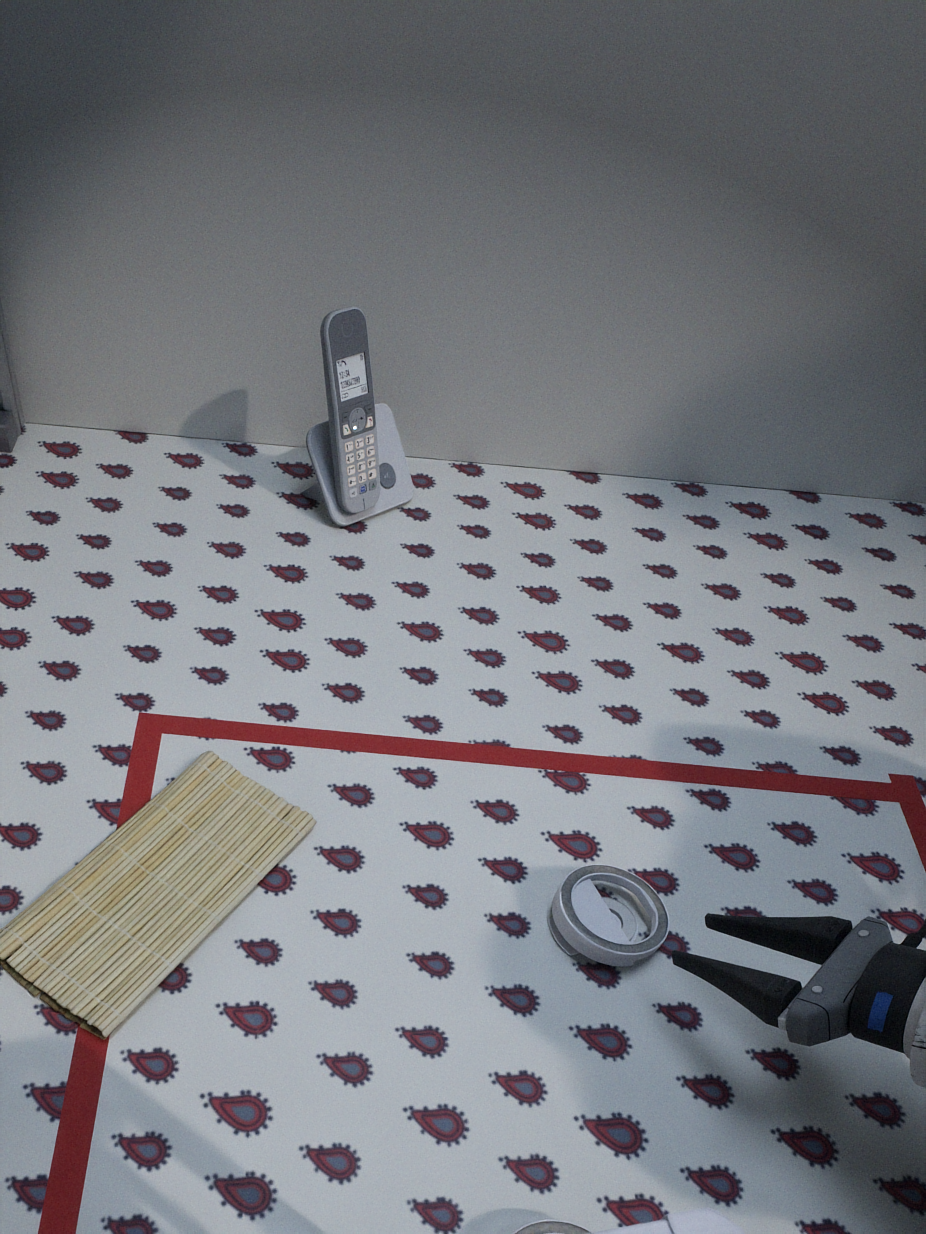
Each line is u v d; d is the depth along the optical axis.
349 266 0.859
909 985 0.506
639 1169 0.595
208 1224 0.557
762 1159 0.605
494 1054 0.631
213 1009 0.634
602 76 0.744
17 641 0.810
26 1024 0.617
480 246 0.843
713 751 0.800
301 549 0.907
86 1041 0.614
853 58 0.731
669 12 0.713
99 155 0.796
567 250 0.843
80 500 0.923
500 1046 0.634
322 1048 0.624
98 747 0.752
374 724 0.788
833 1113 0.626
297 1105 0.601
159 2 0.716
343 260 0.855
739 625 0.894
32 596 0.843
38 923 0.647
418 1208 0.571
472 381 0.939
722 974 0.586
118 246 0.851
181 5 0.717
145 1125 0.587
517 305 0.881
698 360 0.917
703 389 0.939
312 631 0.845
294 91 0.758
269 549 0.904
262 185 0.810
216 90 0.759
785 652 0.877
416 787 0.754
